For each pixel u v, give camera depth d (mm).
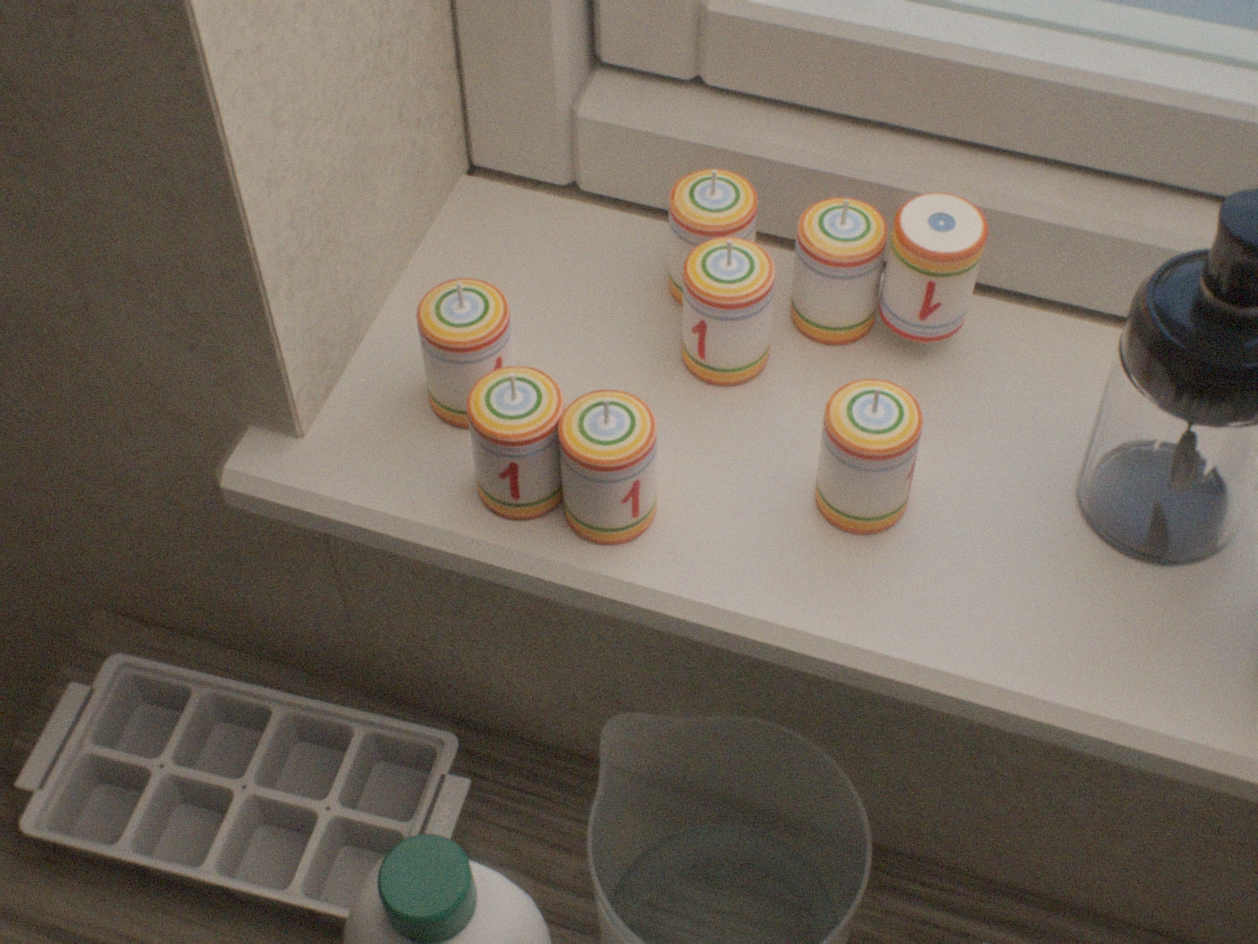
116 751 875
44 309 756
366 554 824
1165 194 775
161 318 730
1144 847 789
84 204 687
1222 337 631
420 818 844
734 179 780
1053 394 776
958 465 752
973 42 756
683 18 789
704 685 811
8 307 764
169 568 905
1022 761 768
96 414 810
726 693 810
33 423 836
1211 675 686
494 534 732
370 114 744
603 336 801
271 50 644
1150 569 717
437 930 645
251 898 851
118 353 763
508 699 889
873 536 729
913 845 862
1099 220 768
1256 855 762
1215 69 742
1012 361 788
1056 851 818
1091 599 708
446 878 645
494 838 878
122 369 772
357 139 738
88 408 808
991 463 752
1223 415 640
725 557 724
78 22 607
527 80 815
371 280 793
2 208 708
